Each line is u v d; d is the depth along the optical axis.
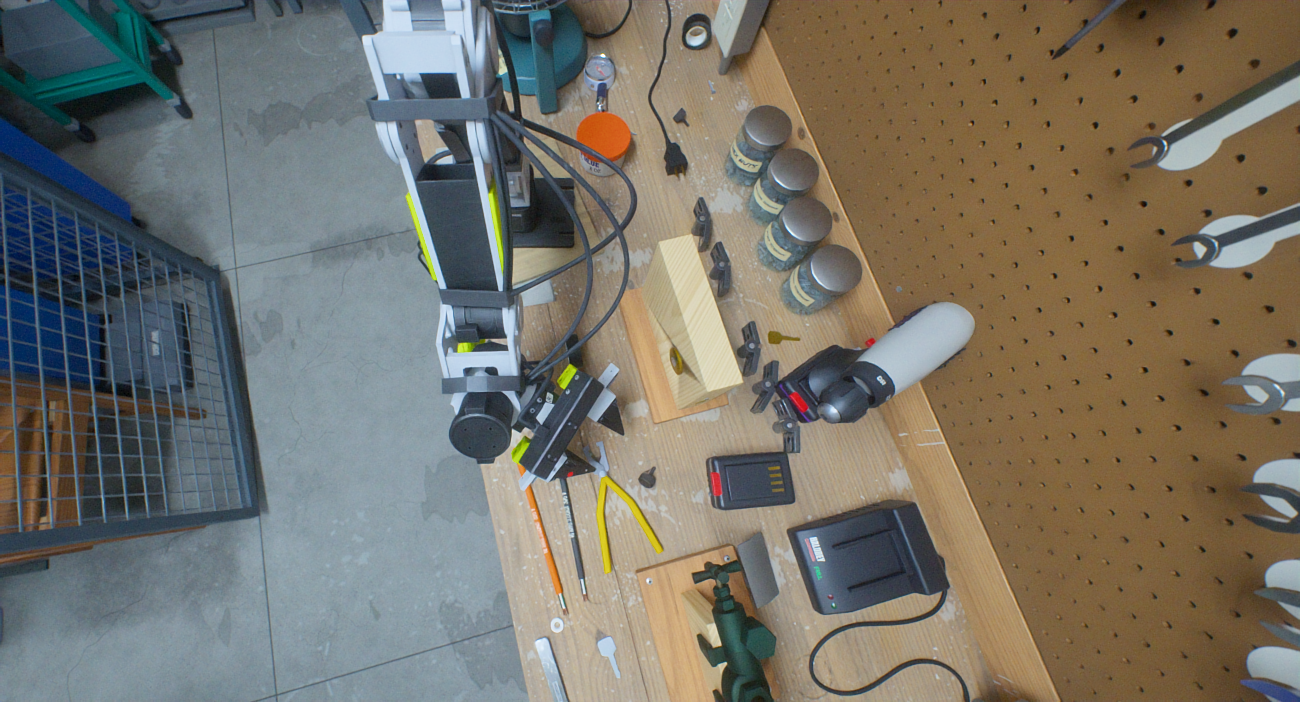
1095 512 0.422
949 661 0.600
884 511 0.597
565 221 0.715
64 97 1.599
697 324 0.514
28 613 1.387
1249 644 0.342
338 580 1.428
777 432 0.658
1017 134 0.407
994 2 0.399
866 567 0.583
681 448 0.657
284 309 1.633
